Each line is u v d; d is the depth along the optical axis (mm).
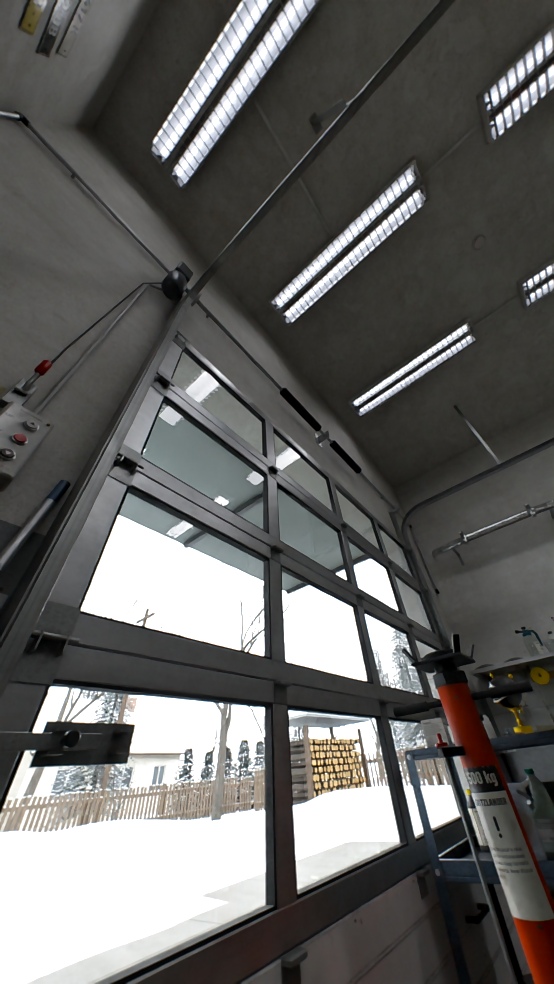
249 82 2131
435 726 1333
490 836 741
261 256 2858
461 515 4033
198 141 2292
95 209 1711
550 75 2225
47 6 1277
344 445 3682
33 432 781
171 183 2468
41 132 1652
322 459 2759
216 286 2747
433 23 1259
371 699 1439
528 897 663
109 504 868
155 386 1281
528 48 2100
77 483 848
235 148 2362
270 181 2508
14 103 1475
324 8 1964
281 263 2910
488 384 3893
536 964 620
